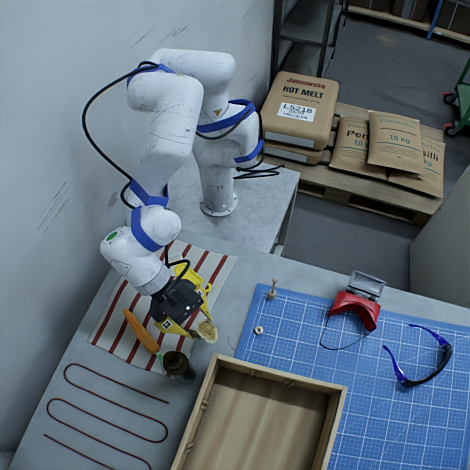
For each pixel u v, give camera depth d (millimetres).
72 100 744
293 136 1910
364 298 845
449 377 780
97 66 780
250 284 932
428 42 3250
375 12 3300
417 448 693
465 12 2955
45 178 746
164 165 688
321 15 2367
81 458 691
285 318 878
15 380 800
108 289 924
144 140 1126
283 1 2163
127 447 711
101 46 764
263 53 2123
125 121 984
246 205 1225
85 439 716
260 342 846
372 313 819
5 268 696
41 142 698
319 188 2142
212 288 925
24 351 819
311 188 2142
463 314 870
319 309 889
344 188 1989
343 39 3182
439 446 690
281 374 696
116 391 782
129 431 729
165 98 628
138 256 649
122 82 901
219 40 1414
